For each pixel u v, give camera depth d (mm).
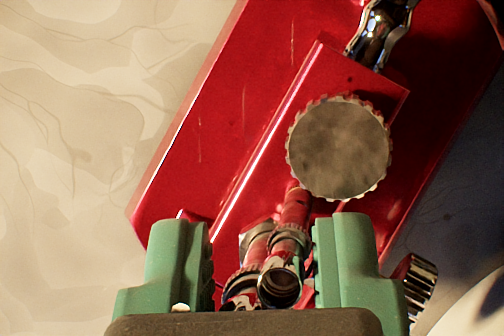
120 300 207
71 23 339
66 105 344
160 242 224
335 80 273
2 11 340
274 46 316
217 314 139
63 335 359
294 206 259
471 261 342
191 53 338
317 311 138
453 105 314
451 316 337
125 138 344
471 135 335
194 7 335
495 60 311
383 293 204
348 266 213
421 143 317
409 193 320
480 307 323
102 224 350
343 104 245
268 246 240
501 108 333
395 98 273
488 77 314
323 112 246
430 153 317
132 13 337
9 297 358
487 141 335
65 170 348
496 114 333
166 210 328
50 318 358
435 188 339
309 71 273
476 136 335
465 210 339
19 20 340
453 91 314
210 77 319
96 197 349
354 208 322
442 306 346
